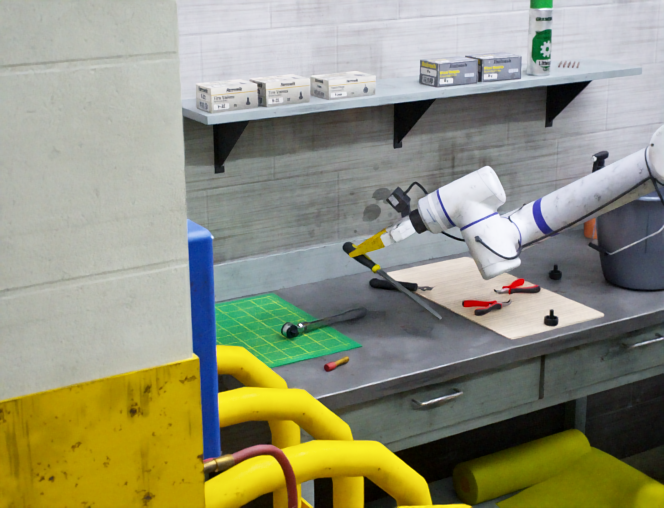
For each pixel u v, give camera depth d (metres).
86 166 1.065
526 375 2.900
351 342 2.816
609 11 3.631
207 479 3.168
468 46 3.381
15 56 1.008
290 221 3.206
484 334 2.868
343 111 3.212
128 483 1.160
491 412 2.867
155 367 1.146
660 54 3.789
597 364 3.024
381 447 1.814
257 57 3.036
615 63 3.501
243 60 3.017
